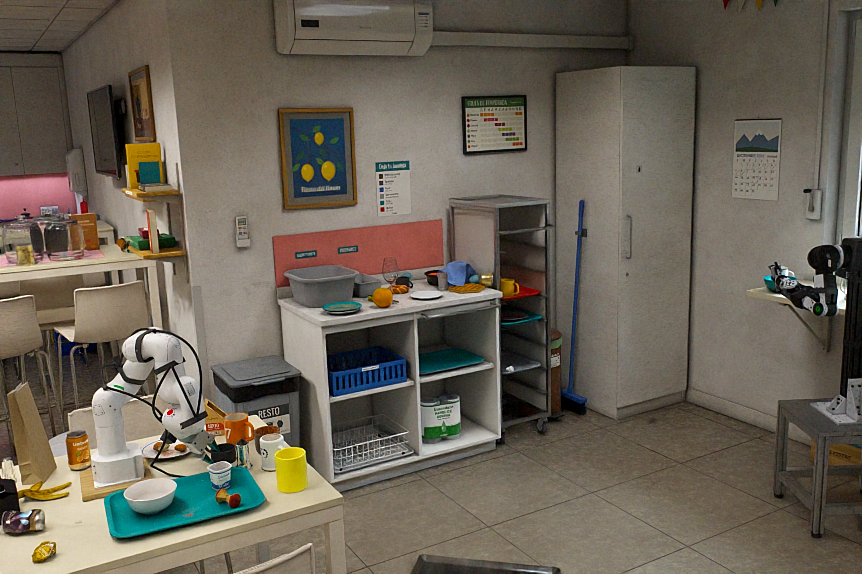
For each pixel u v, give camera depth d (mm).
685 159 4714
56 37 6317
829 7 3928
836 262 3307
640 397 4830
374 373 3947
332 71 4170
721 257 4695
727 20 4450
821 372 4221
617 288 4630
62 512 2248
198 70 3832
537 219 4430
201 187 3924
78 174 6990
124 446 2406
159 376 2310
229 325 4101
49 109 7418
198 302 4000
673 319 4870
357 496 3914
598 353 4849
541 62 4821
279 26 3922
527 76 4786
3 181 7607
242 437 2659
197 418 2304
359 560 3337
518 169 4856
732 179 4557
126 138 5046
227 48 3884
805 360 4295
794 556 3255
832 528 3462
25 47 6936
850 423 3370
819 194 4075
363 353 4233
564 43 4821
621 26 5087
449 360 4351
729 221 4612
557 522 3595
